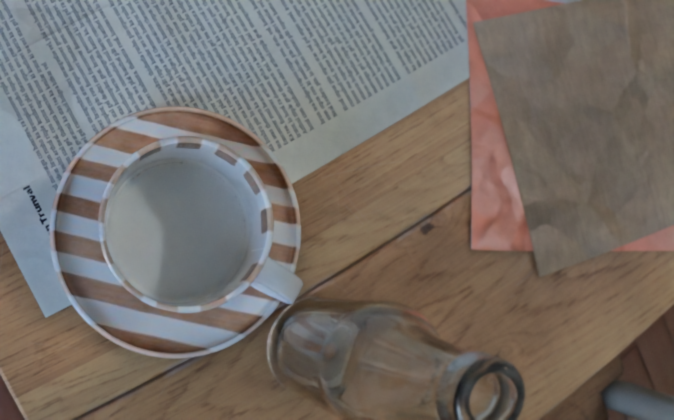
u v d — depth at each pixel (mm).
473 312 438
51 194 454
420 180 455
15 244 449
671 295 436
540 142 456
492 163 455
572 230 444
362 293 442
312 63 469
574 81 464
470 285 442
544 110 460
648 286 438
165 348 430
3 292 444
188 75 468
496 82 464
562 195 449
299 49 471
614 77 465
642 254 443
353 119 462
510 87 464
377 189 454
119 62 470
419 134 461
